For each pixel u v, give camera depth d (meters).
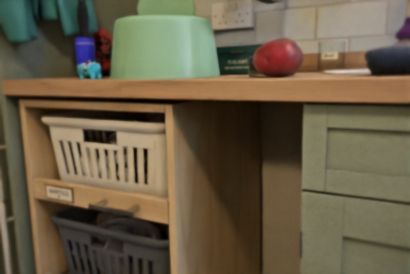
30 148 0.994
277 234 1.367
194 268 0.898
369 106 0.582
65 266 1.126
